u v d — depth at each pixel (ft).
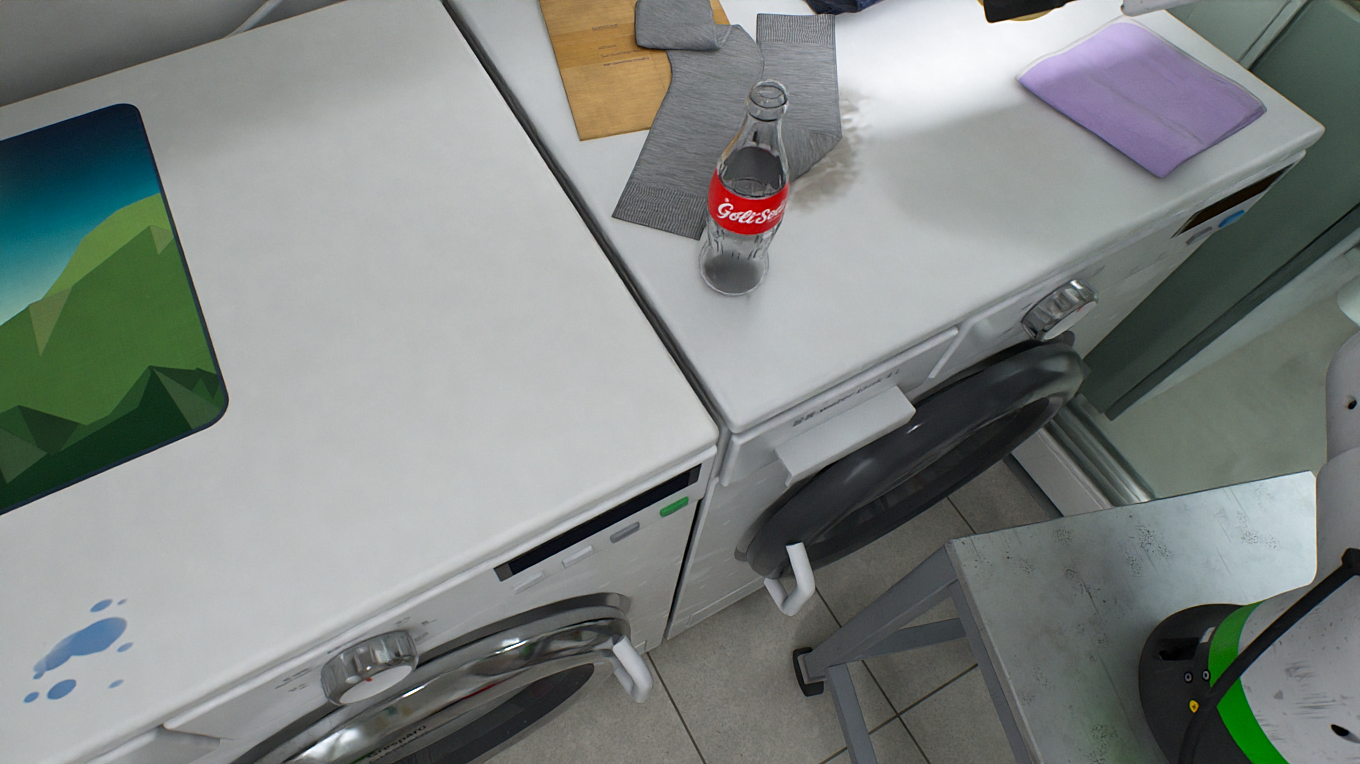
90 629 1.512
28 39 2.385
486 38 2.382
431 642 1.995
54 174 2.101
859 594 4.285
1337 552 1.518
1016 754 1.976
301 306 1.890
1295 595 1.631
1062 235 1.997
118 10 2.441
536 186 2.081
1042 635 2.003
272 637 1.507
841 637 3.199
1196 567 2.089
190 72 2.306
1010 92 2.259
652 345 1.834
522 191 2.073
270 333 1.852
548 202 2.054
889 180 2.091
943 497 3.572
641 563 2.418
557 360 1.814
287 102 2.242
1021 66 2.315
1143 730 1.892
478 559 1.609
